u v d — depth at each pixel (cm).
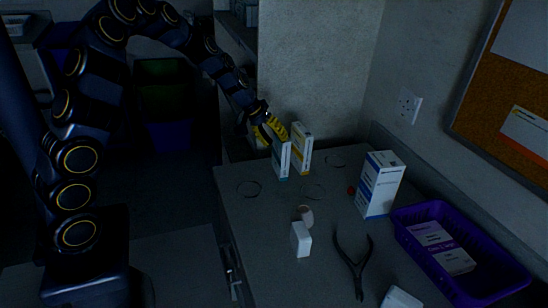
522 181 68.4
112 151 262.9
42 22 229.3
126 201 216.9
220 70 70.3
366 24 103.9
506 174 71.5
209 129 234.5
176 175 242.4
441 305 67.7
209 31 234.9
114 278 50.3
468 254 78.0
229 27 128.1
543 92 62.5
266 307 65.2
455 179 86.9
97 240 48.1
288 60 101.6
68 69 40.8
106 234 49.9
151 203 216.7
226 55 70.2
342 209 89.8
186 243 78.9
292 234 76.1
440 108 87.9
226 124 190.9
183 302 66.5
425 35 88.8
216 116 254.0
